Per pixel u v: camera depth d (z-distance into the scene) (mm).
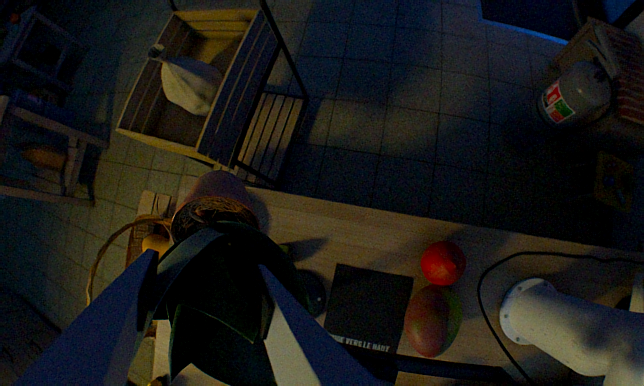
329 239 471
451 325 333
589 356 190
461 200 1289
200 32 958
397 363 174
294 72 1154
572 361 215
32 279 1824
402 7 1529
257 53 842
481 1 1431
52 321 1696
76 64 2154
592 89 674
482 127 1323
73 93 2063
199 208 158
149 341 1482
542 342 281
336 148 1454
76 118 1976
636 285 299
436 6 1488
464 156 1319
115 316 52
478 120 1332
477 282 411
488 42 1387
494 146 1295
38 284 1793
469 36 1415
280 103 1440
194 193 163
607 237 1040
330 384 52
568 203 1112
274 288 95
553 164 1211
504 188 1252
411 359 175
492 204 1253
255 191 511
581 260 374
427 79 1422
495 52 1369
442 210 1300
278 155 1392
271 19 821
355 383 54
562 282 376
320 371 56
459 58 1406
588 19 864
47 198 1349
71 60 2200
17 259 1924
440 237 436
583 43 953
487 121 1322
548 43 1308
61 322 1669
